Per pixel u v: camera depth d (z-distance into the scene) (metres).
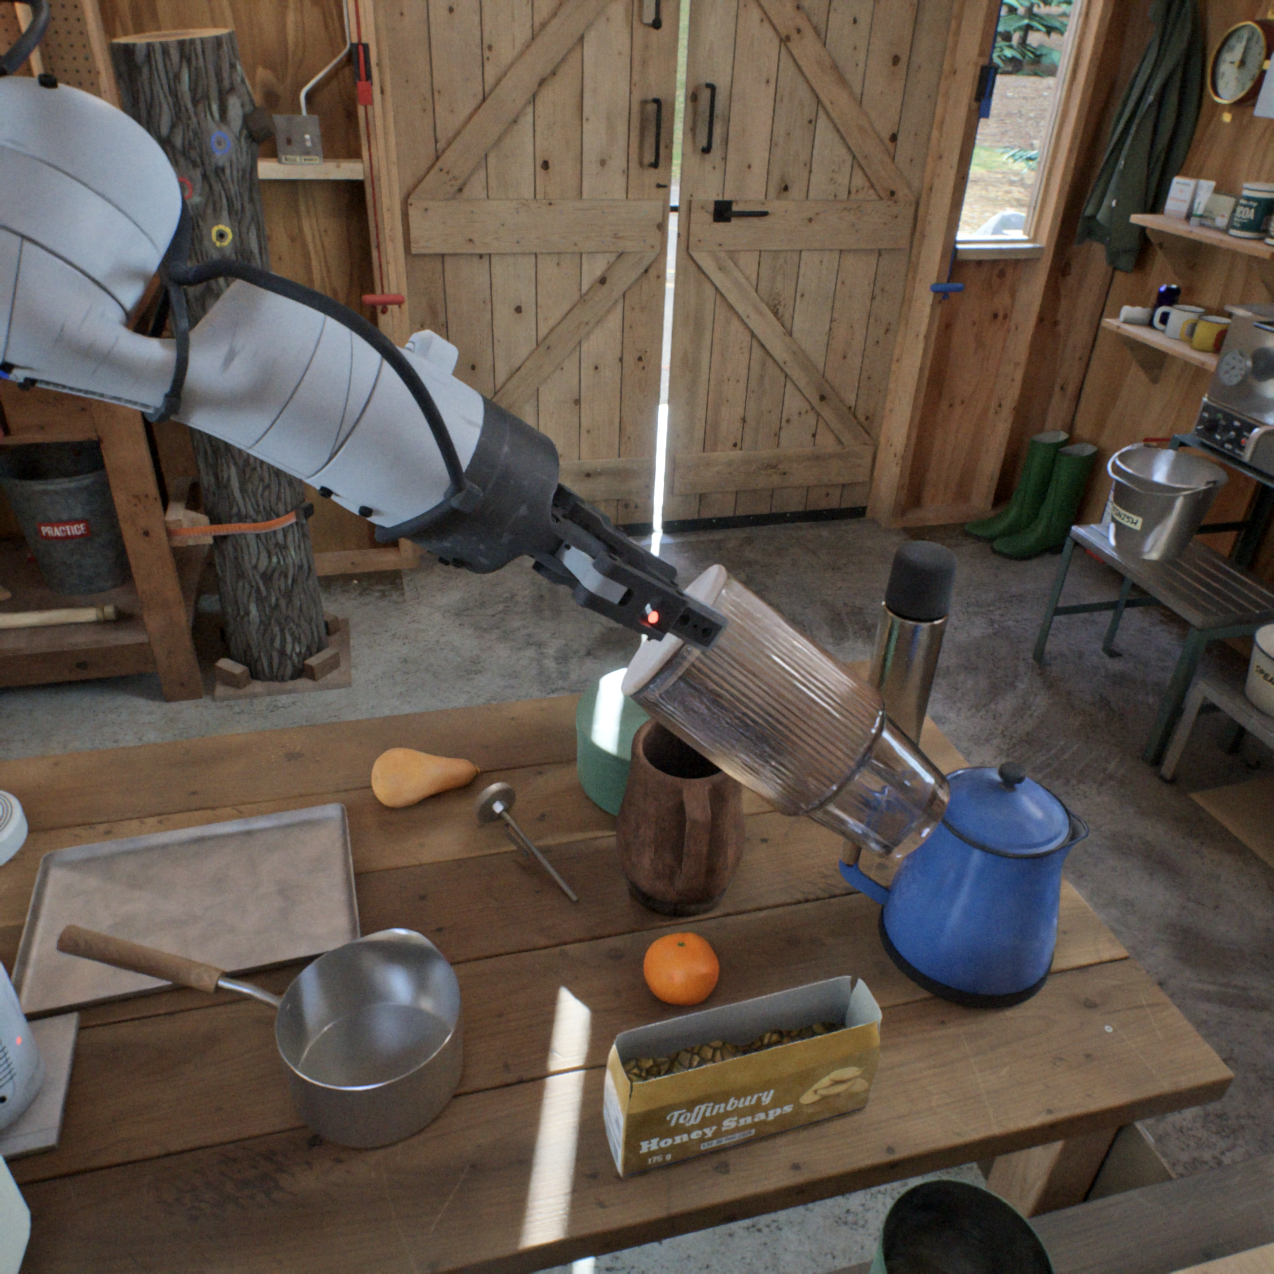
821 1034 0.839
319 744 1.225
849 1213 1.518
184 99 1.931
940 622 1.151
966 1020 0.919
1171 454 2.561
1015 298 3.347
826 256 3.121
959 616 3.078
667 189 2.899
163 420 0.392
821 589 3.192
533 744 1.241
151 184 0.362
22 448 2.563
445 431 0.402
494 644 2.841
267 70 2.500
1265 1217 0.806
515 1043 0.881
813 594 3.162
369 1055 0.857
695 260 3.008
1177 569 2.464
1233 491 2.893
